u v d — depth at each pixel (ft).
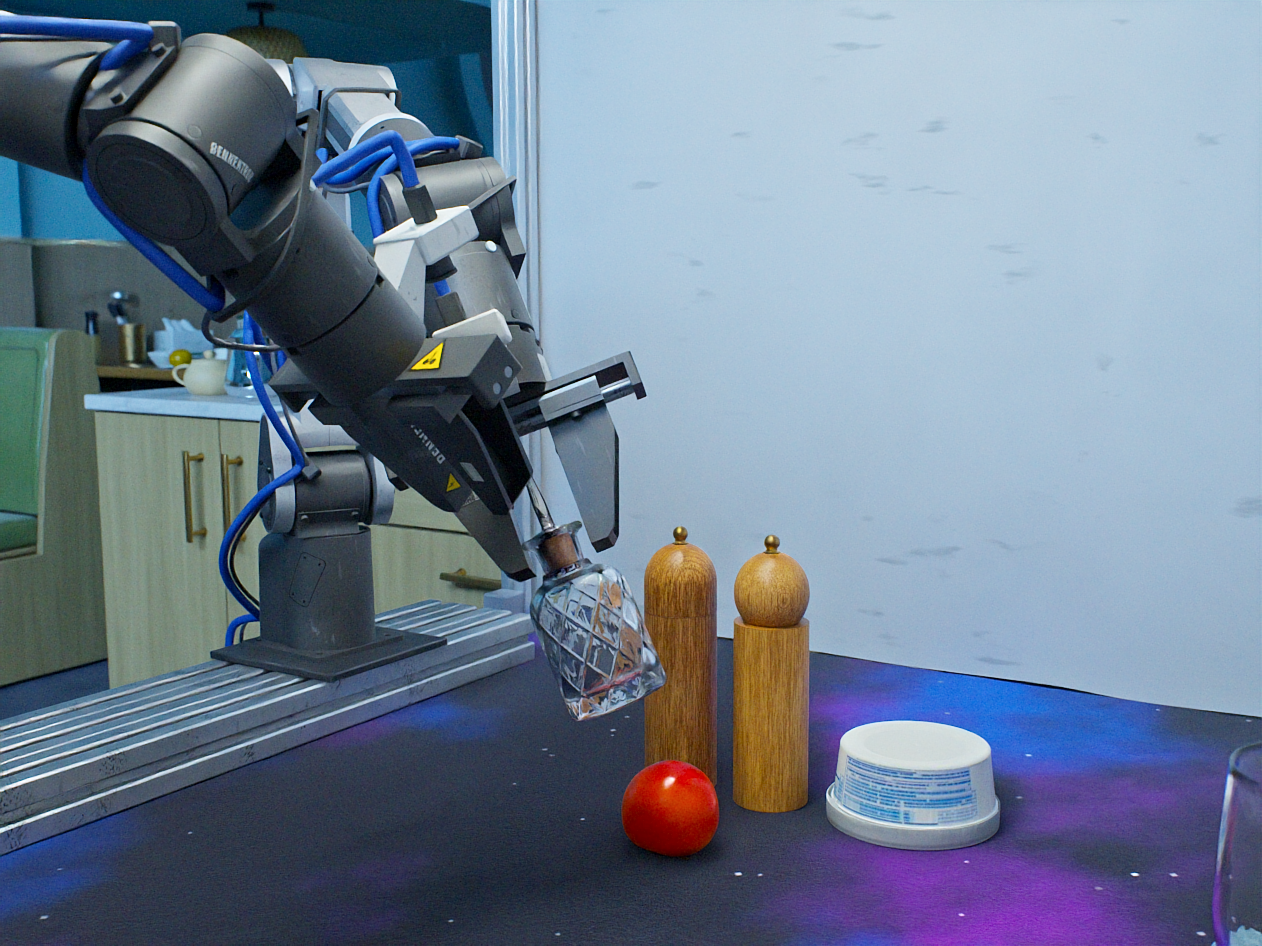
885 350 3.944
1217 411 3.495
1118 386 3.605
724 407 4.259
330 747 3.331
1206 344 3.489
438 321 2.622
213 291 2.037
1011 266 3.733
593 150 4.392
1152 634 3.625
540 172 4.519
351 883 2.576
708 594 2.979
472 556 6.970
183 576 8.138
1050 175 3.653
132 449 8.253
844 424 4.044
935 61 3.773
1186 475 3.543
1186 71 3.441
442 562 7.078
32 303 16.659
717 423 4.277
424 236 2.171
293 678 3.429
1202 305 3.483
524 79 4.436
